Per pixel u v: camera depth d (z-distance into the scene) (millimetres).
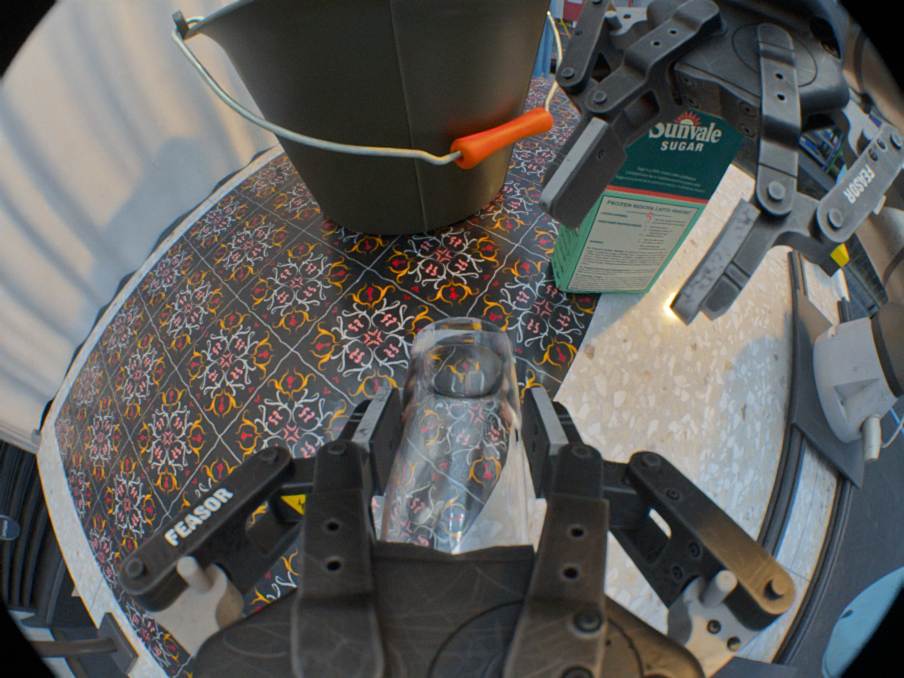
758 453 187
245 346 258
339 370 244
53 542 251
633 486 68
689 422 209
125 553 162
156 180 302
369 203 257
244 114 135
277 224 328
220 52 256
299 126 185
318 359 249
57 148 132
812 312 216
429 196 256
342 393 235
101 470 198
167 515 187
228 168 395
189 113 285
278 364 248
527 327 253
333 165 218
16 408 169
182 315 280
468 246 293
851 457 137
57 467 192
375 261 291
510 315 258
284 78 143
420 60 142
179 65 220
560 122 408
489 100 189
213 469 208
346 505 57
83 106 140
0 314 125
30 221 139
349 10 103
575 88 89
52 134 114
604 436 211
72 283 243
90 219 226
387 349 250
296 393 236
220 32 105
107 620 108
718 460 192
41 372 208
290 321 267
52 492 174
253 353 254
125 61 146
